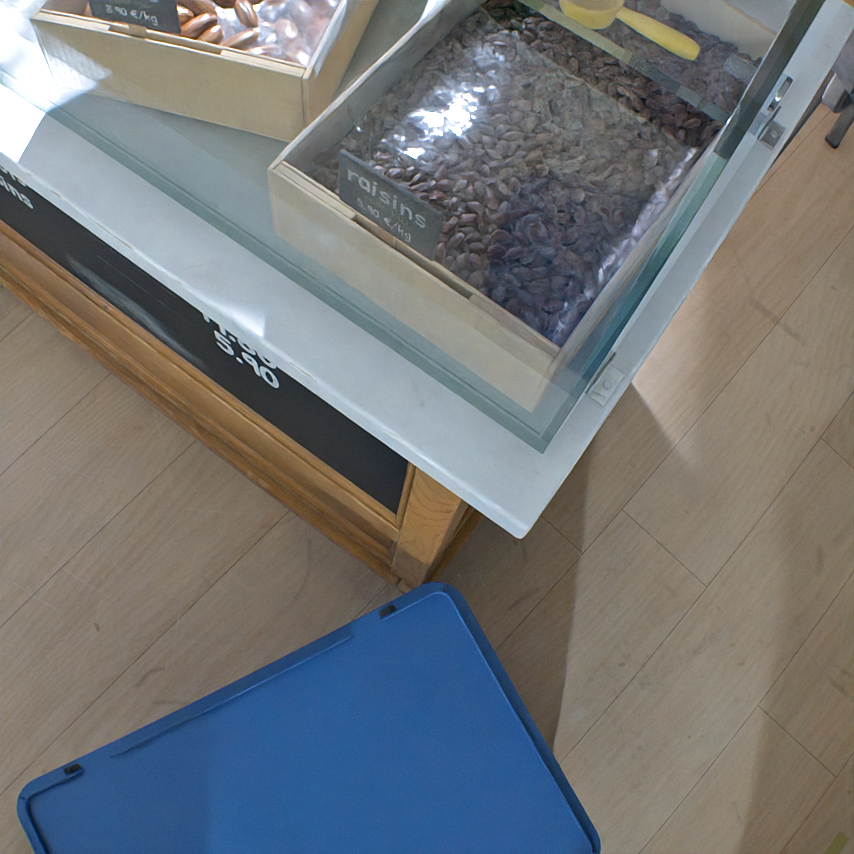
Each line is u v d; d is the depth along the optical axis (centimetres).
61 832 97.5
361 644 107.8
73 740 130.4
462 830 101.3
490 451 62.7
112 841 97.7
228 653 136.8
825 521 150.7
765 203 171.5
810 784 135.6
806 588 146.5
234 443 132.2
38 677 133.1
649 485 150.6
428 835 100.9
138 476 144.9
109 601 137.9
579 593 143.8
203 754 102.1
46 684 132.8
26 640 134.8
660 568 146.0
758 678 141.0
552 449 63.0
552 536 146.6
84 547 140.4
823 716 139.4
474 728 105.4
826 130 179.6
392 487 100.5
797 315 163.6
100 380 149.7
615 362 65.6
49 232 106.8
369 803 101.7
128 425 147.5
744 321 162.2
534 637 141.0
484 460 62.4
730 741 137.3
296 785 101.8
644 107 66.7
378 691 106.1
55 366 149.9
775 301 164.2
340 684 106.1
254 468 134.4
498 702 106.6
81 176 67.7
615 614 143.1
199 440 136.4
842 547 149.3
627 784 134.3
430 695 106.4
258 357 92.8
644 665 140.6
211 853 98.3
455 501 84.0
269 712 104.3
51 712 131.5
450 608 110.0
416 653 107.9
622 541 147.1
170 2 57.5
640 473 151.1
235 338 92.5
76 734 130.8
